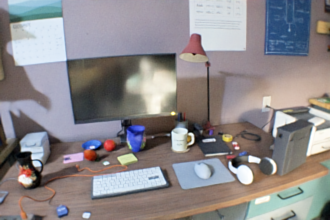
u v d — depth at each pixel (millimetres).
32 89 1121
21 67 1073
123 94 1039
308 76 1522
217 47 1288
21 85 1100
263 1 1267
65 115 1205
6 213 643
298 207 892
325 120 1280
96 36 1122
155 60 1026
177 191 786
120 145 1183
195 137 1225
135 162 1003
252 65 1380
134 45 1182
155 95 1076
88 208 699
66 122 1218
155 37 1194
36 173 794
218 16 1234
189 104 1358
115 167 962
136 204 722
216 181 826
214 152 1043
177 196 757
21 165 758
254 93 1445
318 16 1393
